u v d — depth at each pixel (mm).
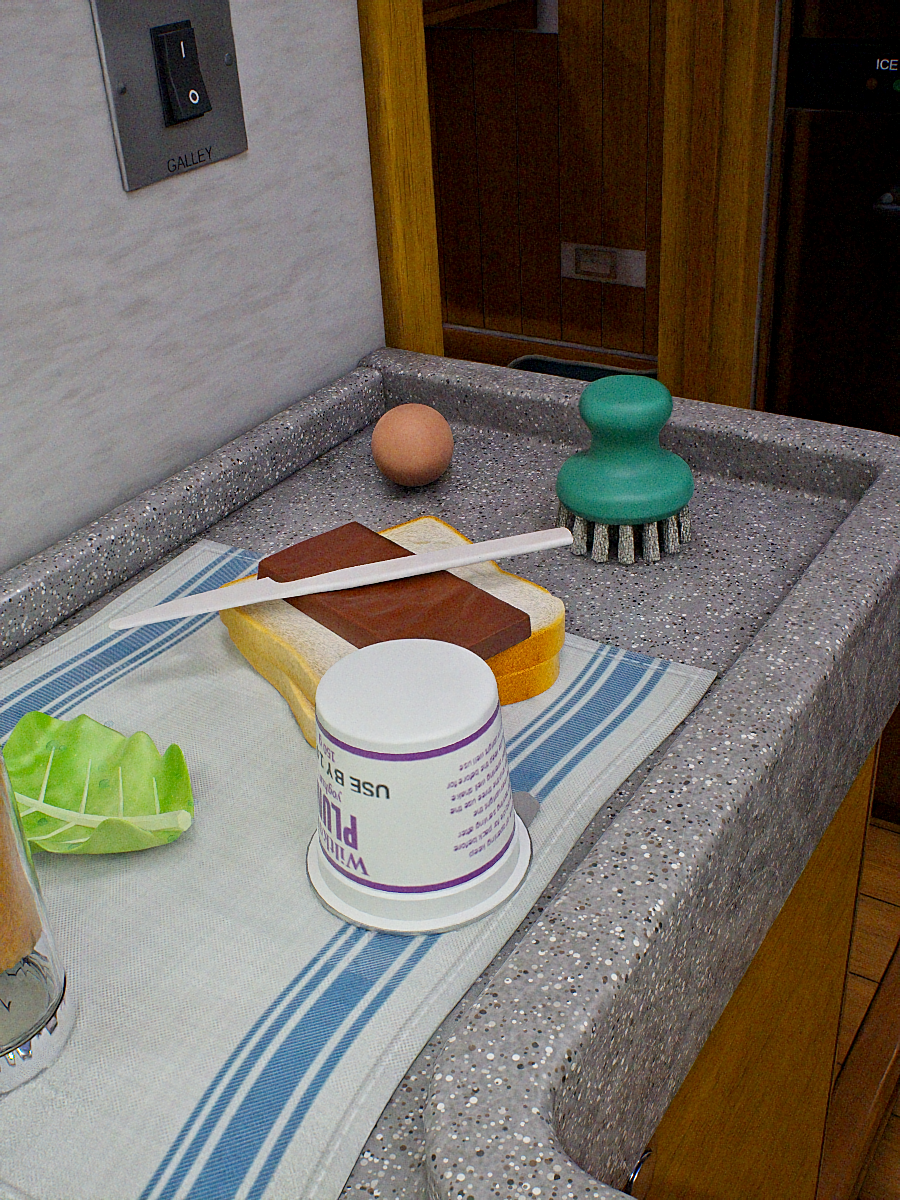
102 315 610
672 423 692
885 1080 1258
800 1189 822
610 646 563
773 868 492
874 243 1265
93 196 589
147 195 616
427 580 544
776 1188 748
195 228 648
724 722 466
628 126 2465
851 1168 1183
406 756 400
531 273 2721
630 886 399
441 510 681
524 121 2571
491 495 693
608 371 2274
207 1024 400
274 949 425
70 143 572
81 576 607
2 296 561
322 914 437
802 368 1362
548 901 438
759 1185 701
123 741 501
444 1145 326
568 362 2297
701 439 686
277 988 410
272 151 682
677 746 456
